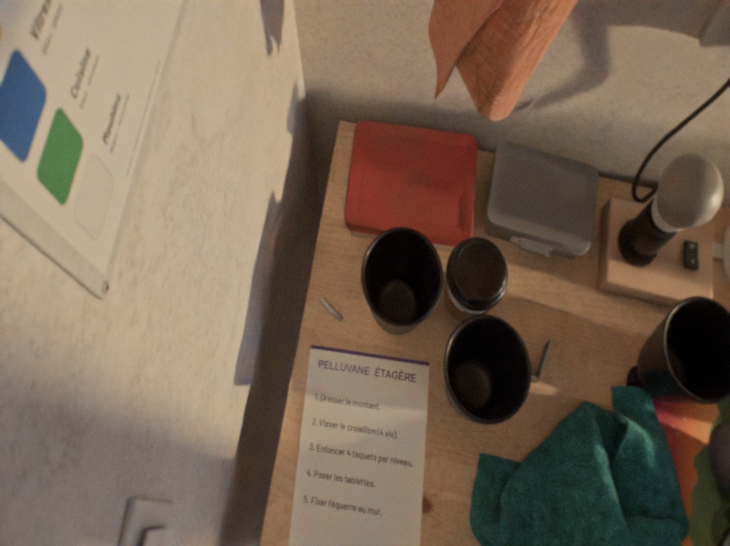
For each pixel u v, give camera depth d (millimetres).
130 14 287
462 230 676
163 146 358
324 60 695
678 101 607
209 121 430
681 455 644
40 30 221
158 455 428
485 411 652
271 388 835
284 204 735
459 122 734
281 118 651
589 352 679
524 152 698
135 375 367
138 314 358
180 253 412
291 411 673
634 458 612
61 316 274
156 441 420
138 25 296
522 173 692
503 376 639
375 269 657
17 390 247
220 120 453
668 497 609
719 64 550
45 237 246
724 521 625
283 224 747
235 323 586
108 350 326
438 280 611
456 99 697
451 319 694
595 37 564
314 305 704
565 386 670
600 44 570
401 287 698
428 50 637
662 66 572
